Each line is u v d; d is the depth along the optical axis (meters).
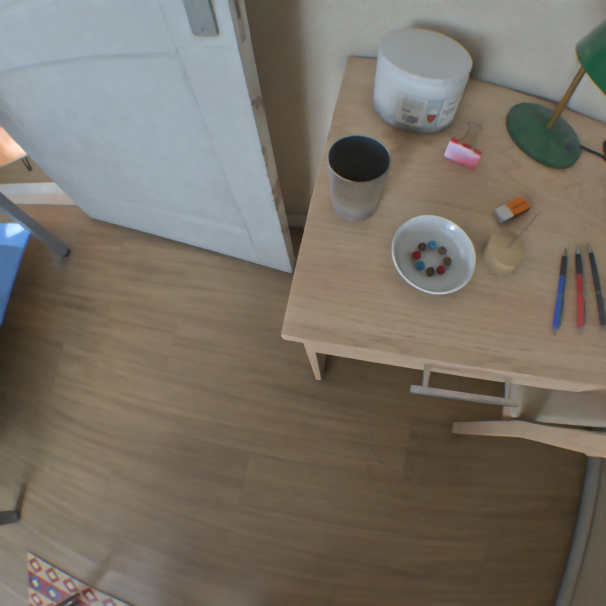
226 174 0.782
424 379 0.519
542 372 0.446
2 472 1.075
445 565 1.015
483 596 0.975
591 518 0.958
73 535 1.026
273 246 1.094
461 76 0.434
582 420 0.703
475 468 1.100
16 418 1.138
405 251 0.480
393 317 0.467
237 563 1.025
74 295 1.270
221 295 1.261
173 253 1.306
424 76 0.431
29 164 1.443
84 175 0.980
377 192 0.441
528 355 0.452
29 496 1.056
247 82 0.504
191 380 1.185
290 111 0.787
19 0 0.330
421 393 0.514
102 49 0.457
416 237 0.485
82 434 1.131
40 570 0.968
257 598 0.991
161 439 1.132
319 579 1.011
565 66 0.492
